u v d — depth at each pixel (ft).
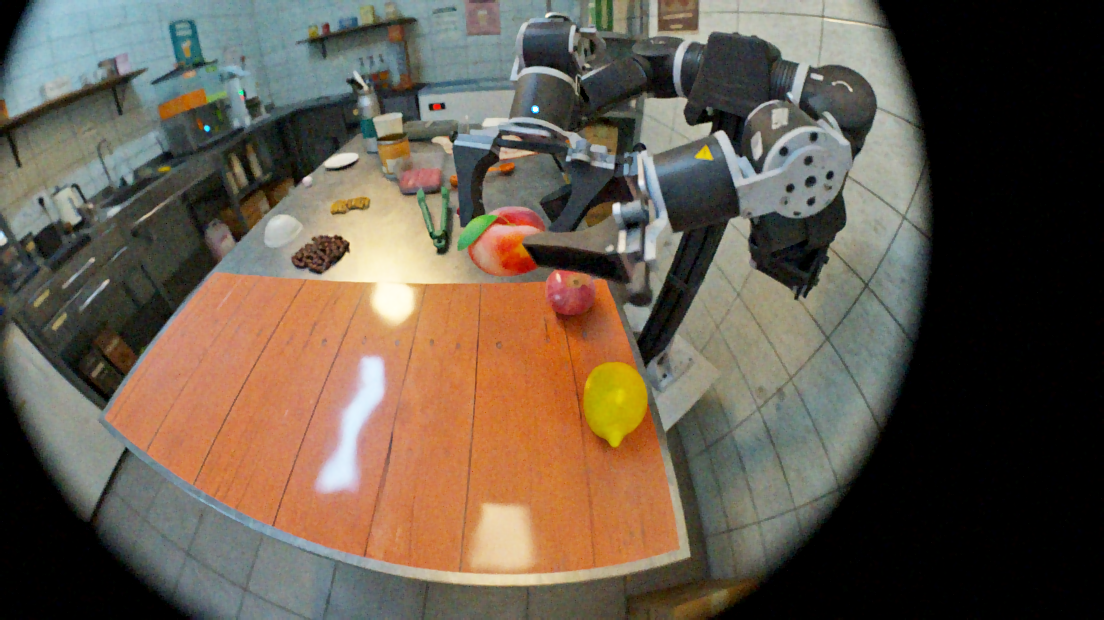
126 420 0.739
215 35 6.274
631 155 0.759
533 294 1.357
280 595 1.400
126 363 3.072
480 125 3.932
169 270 5.439
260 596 1.323
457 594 1.616
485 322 1.251
